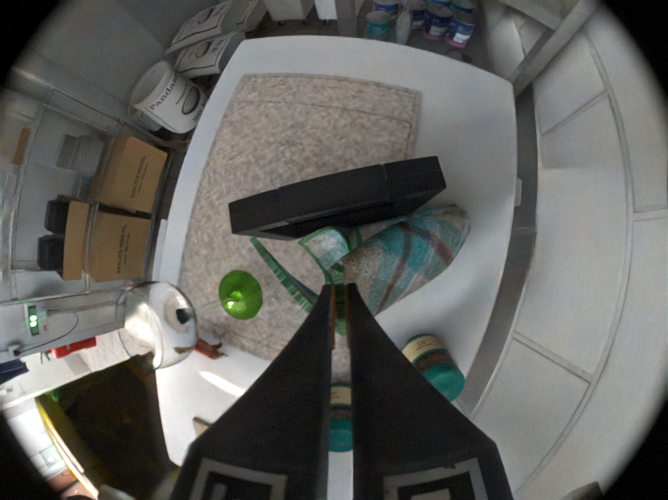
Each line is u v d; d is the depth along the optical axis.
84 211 0.696
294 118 0.299
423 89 0.279
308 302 0.100
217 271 0.312
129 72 0.838
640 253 0.090
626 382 0.068
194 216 0.319
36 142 0.426
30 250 0.528
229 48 0.984
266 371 0.052
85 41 0.409
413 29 0.504
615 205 0.132
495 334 0.360
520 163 0.376
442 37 0.503
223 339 0.310
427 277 0.197
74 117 0.602
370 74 0.290
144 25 0.709
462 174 0.272
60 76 0.392
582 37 0.109
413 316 0.280
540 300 0.262
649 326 0.062
